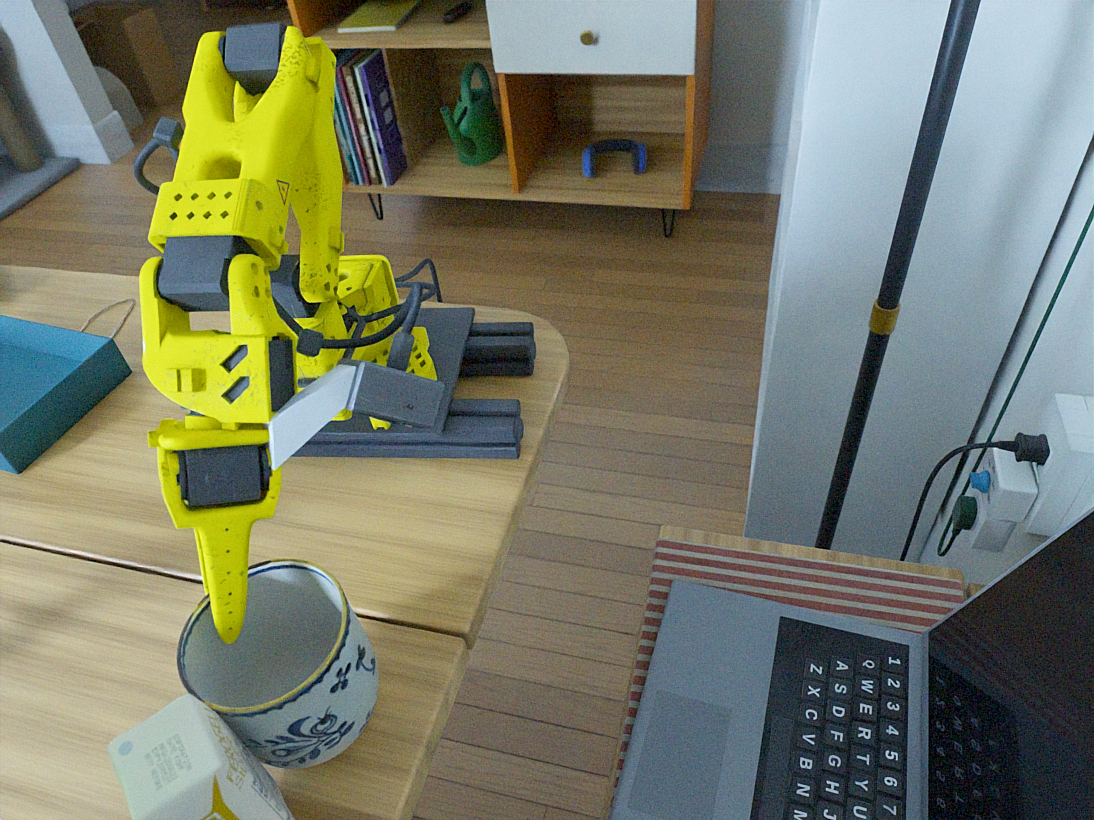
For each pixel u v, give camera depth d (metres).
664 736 0.622
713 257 2.006
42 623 0.453
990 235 0.851
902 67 0.758
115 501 0.521
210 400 0.338
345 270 0.506
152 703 0.410
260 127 0.364
